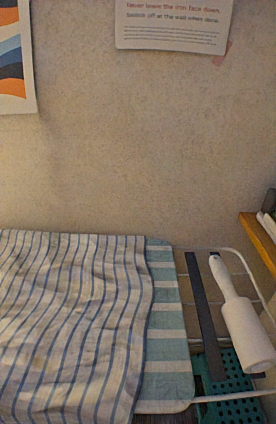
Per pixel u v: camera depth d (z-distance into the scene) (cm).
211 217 56.1
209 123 43.9
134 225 57.7
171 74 39.1
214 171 49.5
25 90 40.0
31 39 35.6
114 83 40.2
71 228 58.6
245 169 49.0
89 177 50.8
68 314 33.5
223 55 36.7
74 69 38.8
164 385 24.9
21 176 50.8
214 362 28.0
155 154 47.8
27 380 24.2
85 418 22.7
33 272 40.6
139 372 26.1
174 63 38.0
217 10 32.3
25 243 47.5
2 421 22.9
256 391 24.6
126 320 33.1
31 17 33.7
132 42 35.7
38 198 53.9
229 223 57.1
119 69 38.8
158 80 39.8
